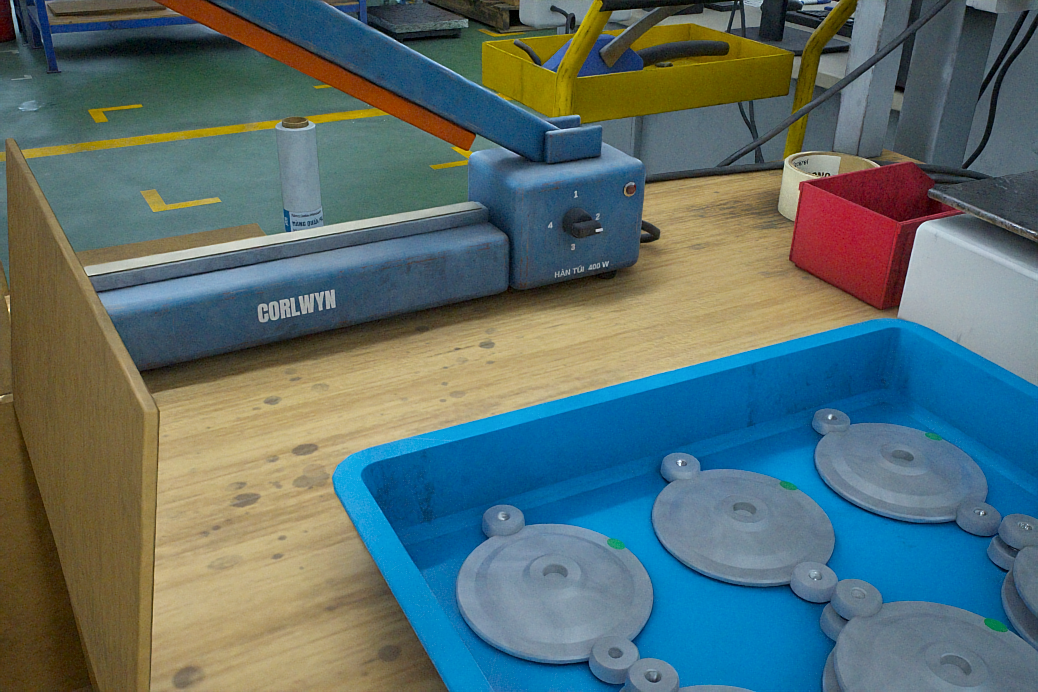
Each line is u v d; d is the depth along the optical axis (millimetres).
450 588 490
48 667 411
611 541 516
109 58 5122
